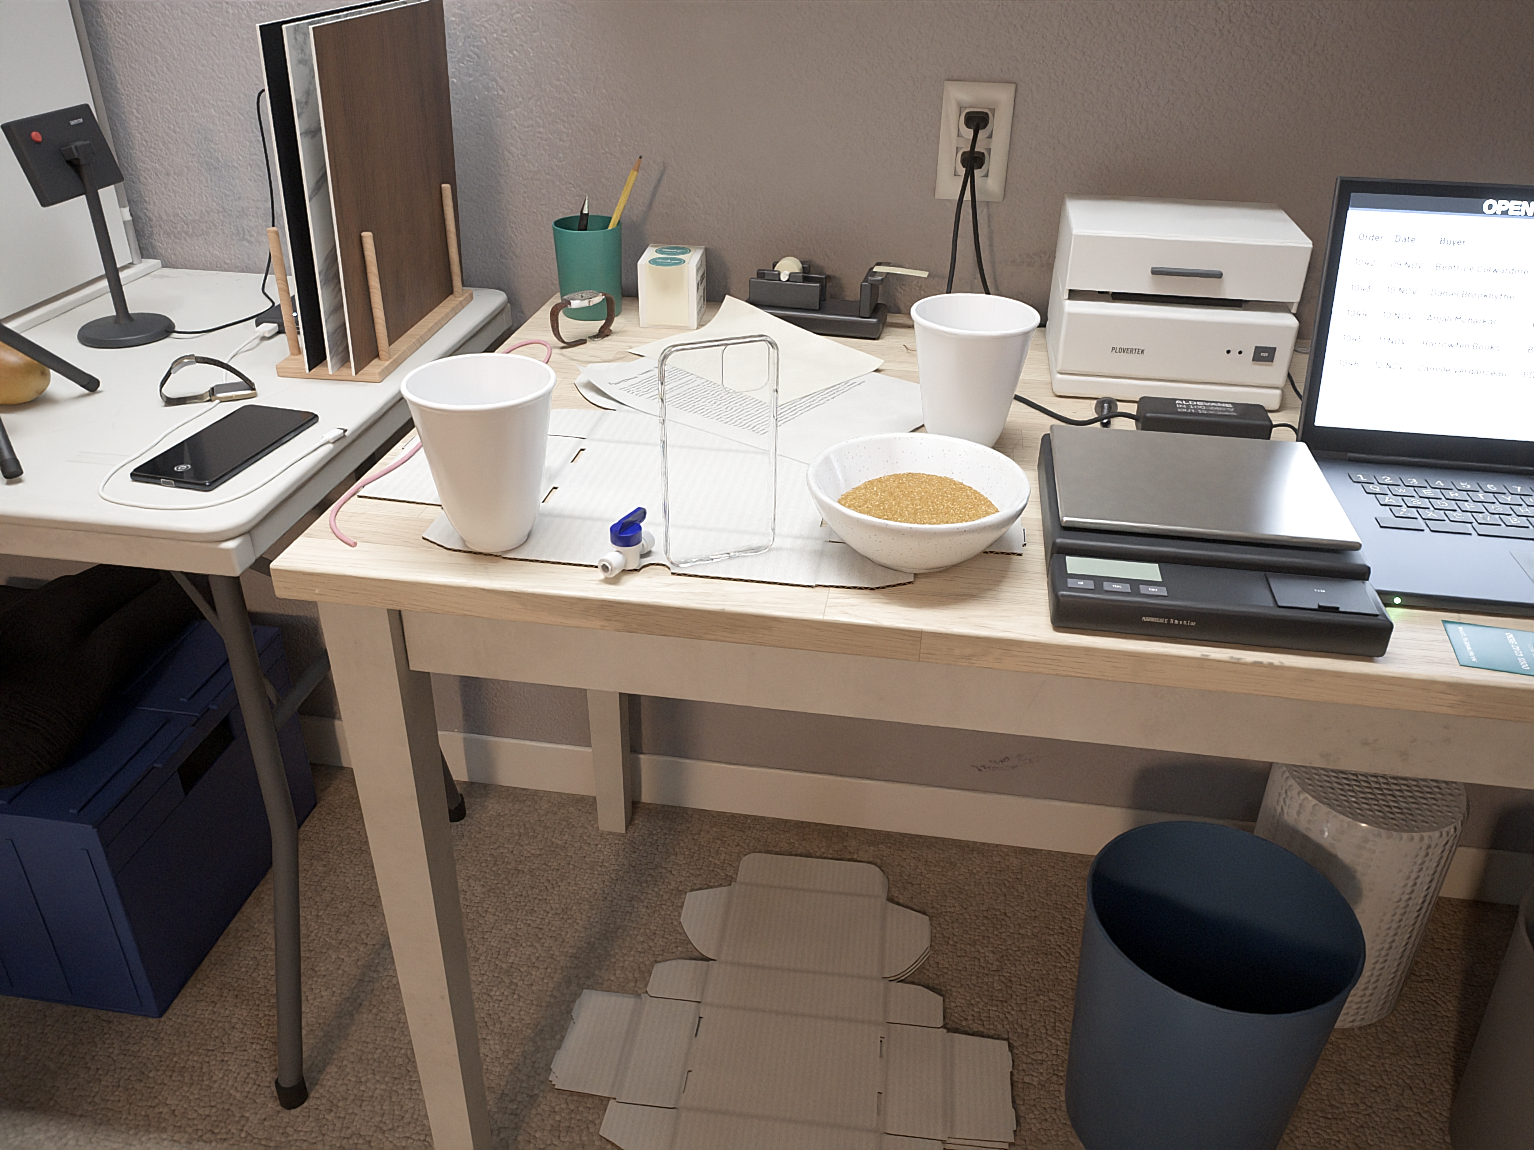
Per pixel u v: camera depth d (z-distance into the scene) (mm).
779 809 1689
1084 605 743
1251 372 1062
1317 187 1196
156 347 1183
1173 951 1335
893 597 790
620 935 1506
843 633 769
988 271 1287
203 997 1413
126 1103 1290
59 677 1338
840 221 1286
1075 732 821
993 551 841
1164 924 1320
